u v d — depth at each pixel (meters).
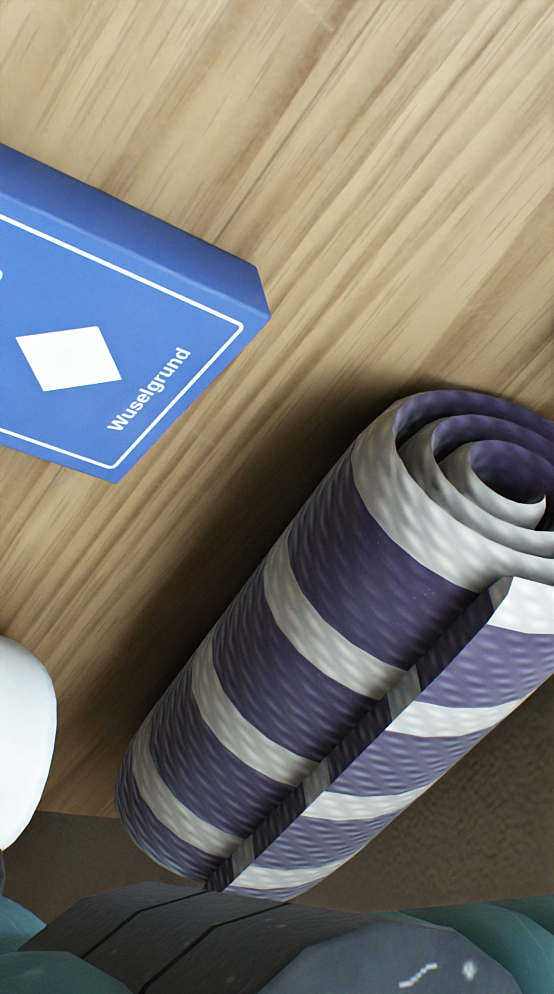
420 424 0.354
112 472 0.329
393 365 0.349
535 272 0.332
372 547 0.327
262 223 0.301
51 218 0.264
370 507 0.325
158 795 0.413
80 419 0.312
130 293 0.284
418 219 0.310
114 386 0.306
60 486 0.359
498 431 0.357
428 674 0.337
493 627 0.320
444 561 0.320
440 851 0.566
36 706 0.370
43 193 0.267
